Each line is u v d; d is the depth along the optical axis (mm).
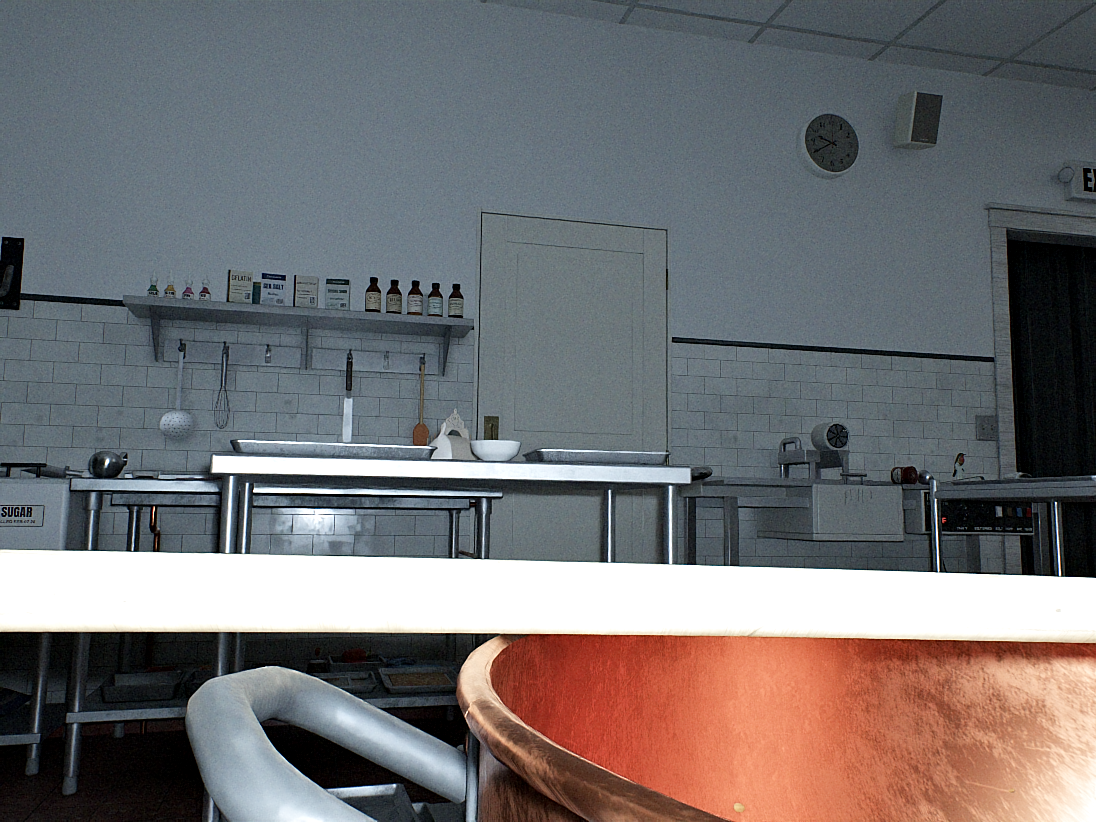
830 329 4015
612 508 1908
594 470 1532
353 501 2783
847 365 4017
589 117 3837
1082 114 4482
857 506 3403
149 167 3376
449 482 1577
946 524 3478
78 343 3252
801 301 3994
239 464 1392
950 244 4217
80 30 3369
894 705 543
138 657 3191
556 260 3734
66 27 3359
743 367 3891
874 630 369
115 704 2588
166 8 3454
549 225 3741
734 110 4013
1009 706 537
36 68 3318
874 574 376
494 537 3545
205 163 3427
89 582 352
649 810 169
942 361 4139
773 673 531
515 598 359
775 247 3991
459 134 3687
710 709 510
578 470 1525
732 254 3935
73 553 362
